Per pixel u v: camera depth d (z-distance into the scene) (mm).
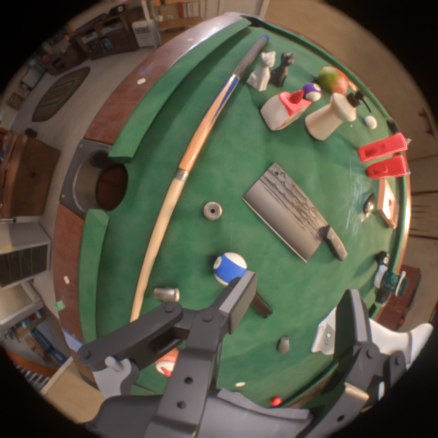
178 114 250
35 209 778
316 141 266
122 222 254
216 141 256
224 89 228
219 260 226
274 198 260
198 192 258
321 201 270
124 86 199
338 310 54
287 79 257
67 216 205
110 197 363
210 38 199
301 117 262
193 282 264
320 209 271
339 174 271
